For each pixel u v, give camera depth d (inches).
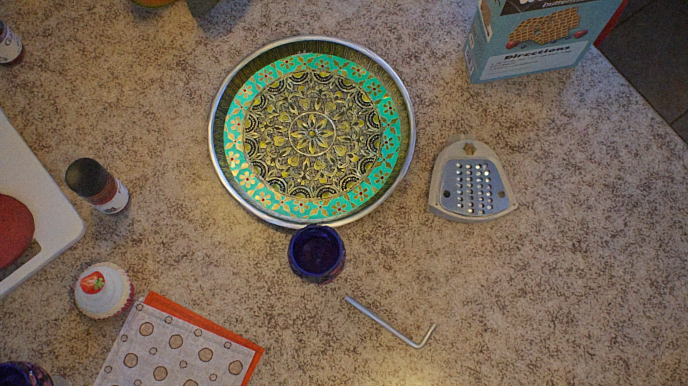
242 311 31.35
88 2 36.27
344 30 35.66
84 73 35.03
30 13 36.10
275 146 33.74
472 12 35.91
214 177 33.30
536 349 30.75
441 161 32.41
